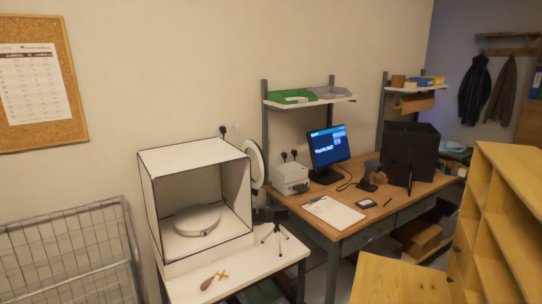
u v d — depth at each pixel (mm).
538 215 580
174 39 1359
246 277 1245
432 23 3879
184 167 1182
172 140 1480
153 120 1401
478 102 3477
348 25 1954
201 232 1368
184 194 1575
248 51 1589
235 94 1613
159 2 1283
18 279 1252
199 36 1420
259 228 1594
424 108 2433
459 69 3694
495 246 903
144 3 1252
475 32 3470
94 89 1231
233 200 1576
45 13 1079
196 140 1533
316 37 1828
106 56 1224
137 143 1387
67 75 1156
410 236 2177
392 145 1877
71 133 1215
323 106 2018
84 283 1416
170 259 1235
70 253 1345
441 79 2361
